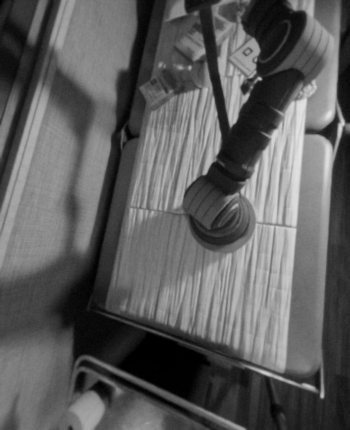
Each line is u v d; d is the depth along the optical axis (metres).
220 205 0.250
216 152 0.567
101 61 0.636
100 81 0.642
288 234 0.470
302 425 0.994
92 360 0.432
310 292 0.438
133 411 0.397
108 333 0.850
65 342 0.626
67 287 0.609
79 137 0.587
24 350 0.500
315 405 0.991
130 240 0.607
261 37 0.237
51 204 0.525
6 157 0.415
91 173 0.650
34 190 0.478
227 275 0.498
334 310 1.035
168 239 0.567
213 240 0.408
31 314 0.507
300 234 0.465
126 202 0.637
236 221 0.355
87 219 0.656
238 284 0.486
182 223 0.562
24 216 0.463
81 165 0.606
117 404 0.410
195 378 0.977
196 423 0.337
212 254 0.519
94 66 0.611
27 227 0.472
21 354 0.494
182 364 1.067
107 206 0.747
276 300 0.454
